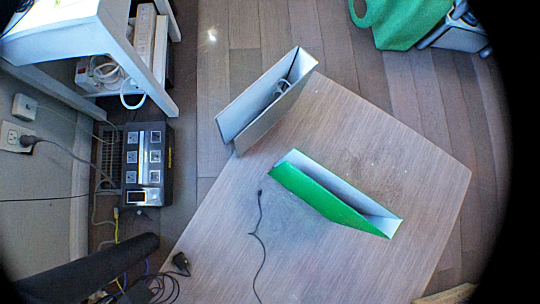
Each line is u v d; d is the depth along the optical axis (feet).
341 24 3.111
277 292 2.519
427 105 2.927
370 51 3.044
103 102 2.878
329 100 2.903
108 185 2.660
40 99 1.994
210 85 2.927
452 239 2.631
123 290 2.500
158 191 2.380
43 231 1.964
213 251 2.587
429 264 2.573
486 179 2.764
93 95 2.346
